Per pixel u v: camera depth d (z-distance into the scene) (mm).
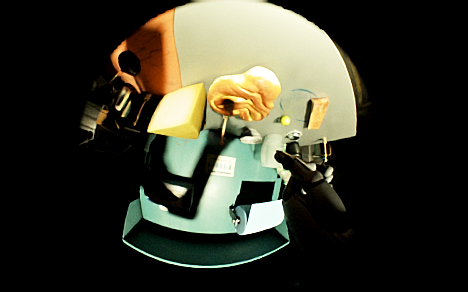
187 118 122
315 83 72
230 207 404
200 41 52
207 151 412
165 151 354
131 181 5673
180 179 360
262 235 403
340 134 150
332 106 88
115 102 64
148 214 265
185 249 211
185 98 135
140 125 1547
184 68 99
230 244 322
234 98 133
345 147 1407
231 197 414
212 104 158
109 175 3925
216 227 366
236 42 55
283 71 84
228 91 119
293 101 141
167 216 303
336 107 82
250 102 137
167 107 146
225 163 426
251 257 200
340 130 134
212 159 412
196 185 377
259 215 264
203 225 350
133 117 1230
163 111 147
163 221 288
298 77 81
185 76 119
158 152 343
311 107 125
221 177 414
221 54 77
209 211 373
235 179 431
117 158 4936
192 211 350
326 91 70
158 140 348
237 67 100
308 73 64
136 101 162
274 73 94
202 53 74
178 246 215
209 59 86
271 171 498
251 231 250
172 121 130
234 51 71
